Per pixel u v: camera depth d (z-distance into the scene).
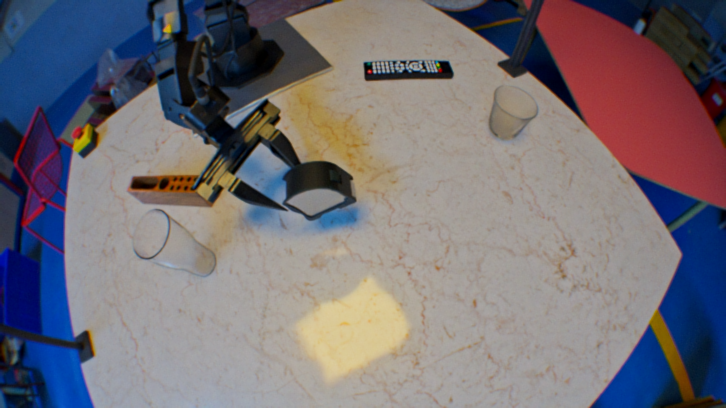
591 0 2.912
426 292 0.398
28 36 1.094
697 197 0.492
